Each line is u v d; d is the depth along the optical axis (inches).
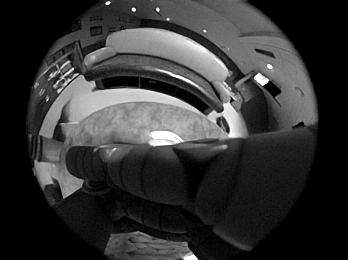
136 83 32.75
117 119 6.28
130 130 6.56
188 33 88.53
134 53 20.16
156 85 37.85
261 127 184.19
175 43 18.20
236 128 74.17
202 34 74.90
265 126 161.24
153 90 36.09
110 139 5.26
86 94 17.50
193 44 17.76
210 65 26.36
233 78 190.34
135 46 16.29
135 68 18.19
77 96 13.41
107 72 13.97
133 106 7.64
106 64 11.72
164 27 71.95
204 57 23.18
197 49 19.94
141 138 6.77
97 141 4.42
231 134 58.07
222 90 28.92
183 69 29.35
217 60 22.16
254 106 130.84
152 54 23.51
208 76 33.19
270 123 108.97
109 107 6.19
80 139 3.20
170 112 9.44
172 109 9.78
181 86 27.98
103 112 5.65
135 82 32.77
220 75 29.10
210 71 29.72
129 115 7.06
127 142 6.00
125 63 15.50
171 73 22.79
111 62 12.96
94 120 4.81
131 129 6.64
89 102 18.15
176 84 27.28
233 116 86.08
